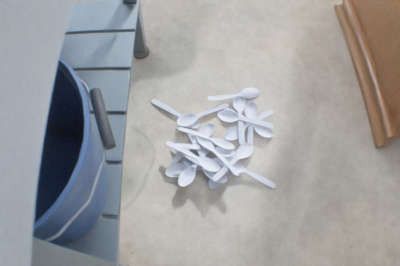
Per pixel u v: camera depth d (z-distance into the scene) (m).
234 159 0.920
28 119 0.189
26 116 0.186
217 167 0.905
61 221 0.459
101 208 0.634
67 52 0.796
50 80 0.221
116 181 0.679
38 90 0.202
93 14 0.841
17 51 0.171
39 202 0.652
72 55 0.792
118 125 0.725
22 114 0.181
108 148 0.488
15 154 0.172
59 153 0.693
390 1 0.835
